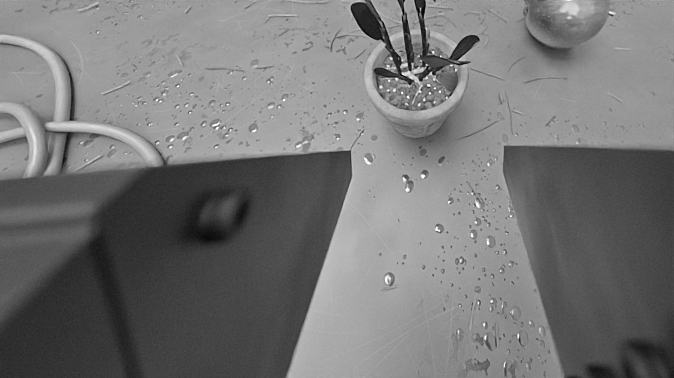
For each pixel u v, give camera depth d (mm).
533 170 88
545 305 83
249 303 57
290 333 74
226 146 247
